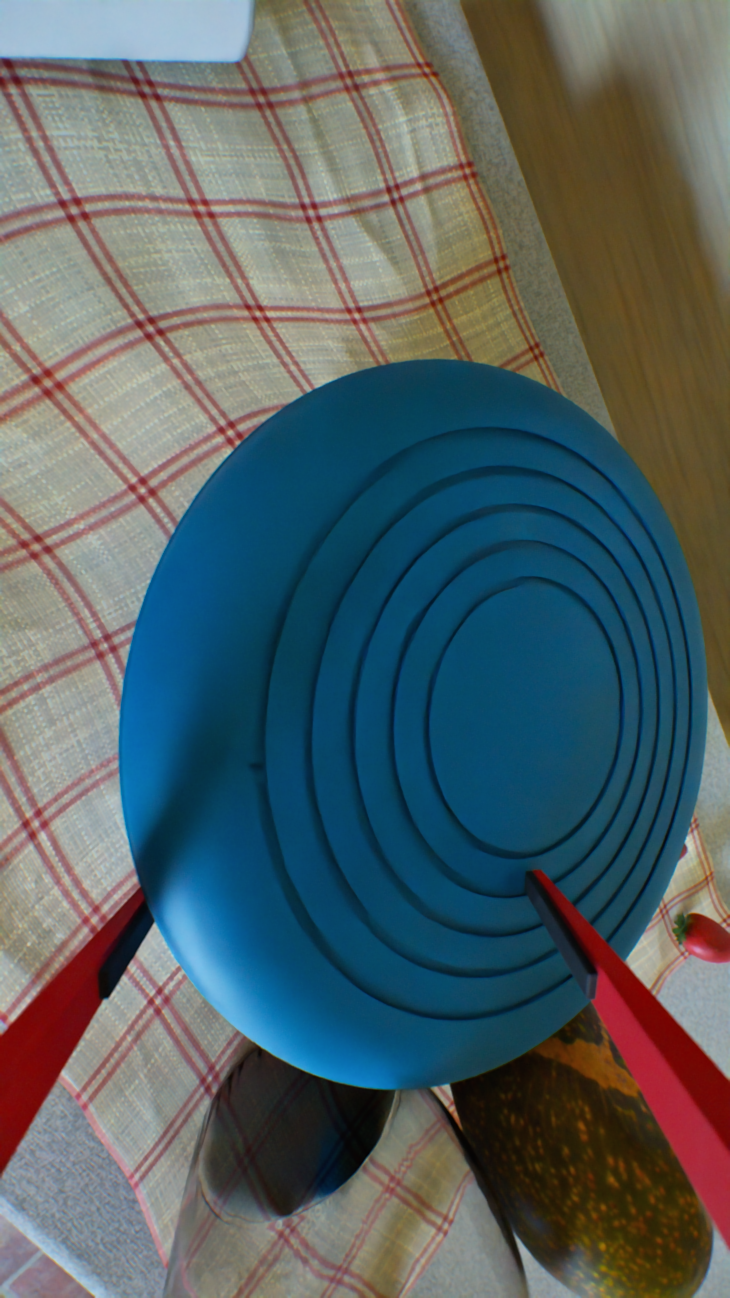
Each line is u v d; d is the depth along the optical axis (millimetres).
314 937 91
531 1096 138
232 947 84
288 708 88
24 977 135
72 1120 143
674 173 209
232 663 83
